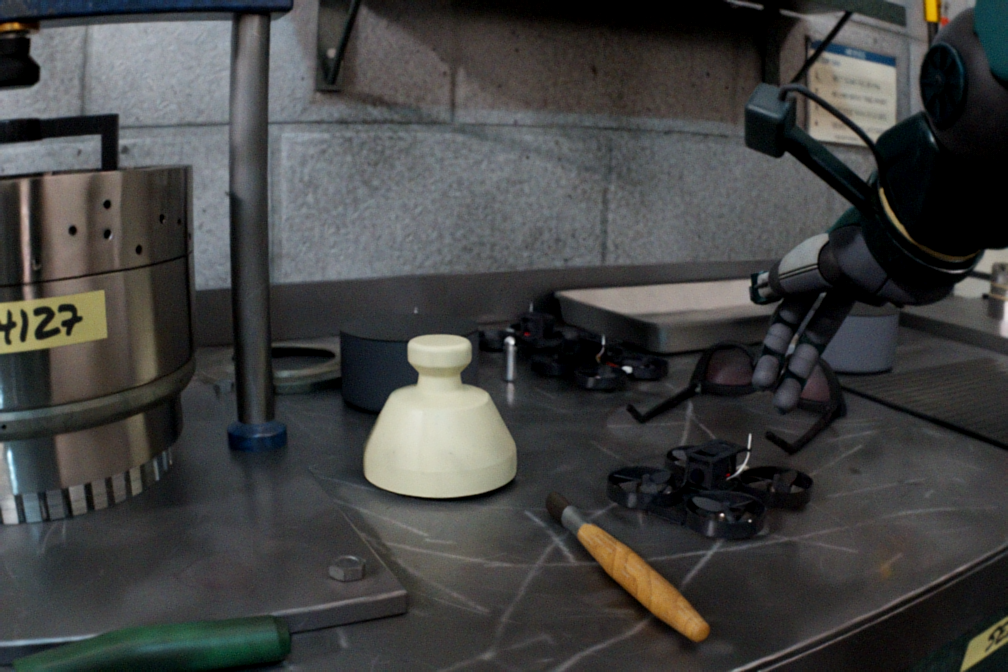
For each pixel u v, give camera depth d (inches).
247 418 21.71
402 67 36.98
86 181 15.46
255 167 20.53
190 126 33.64
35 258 14.95
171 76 32.73
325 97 35.78
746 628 14.43
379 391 26.21
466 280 39.51
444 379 20.77
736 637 14.15
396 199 38.10
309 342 35.95
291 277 36.70
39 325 15.19
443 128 38.51
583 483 21.35
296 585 14.91
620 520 19.17
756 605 15.22
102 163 18.67
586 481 21.48
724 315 43.09
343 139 36.52
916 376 30.84
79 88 31.12
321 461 22.46
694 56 43.50
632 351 35.31
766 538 18.07
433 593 15.81
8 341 14.87
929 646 16.06
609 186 42.85
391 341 25.82
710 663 13.38
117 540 16.09
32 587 13.76
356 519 18.98
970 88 10.81
